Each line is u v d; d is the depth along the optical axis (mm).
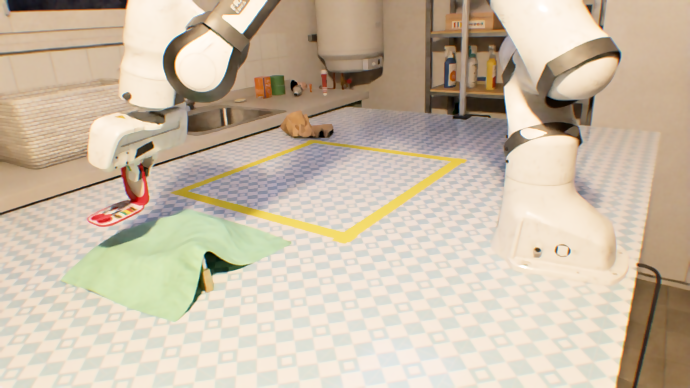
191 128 2239
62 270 831
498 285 714
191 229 860
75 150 1549
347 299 701
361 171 1285
